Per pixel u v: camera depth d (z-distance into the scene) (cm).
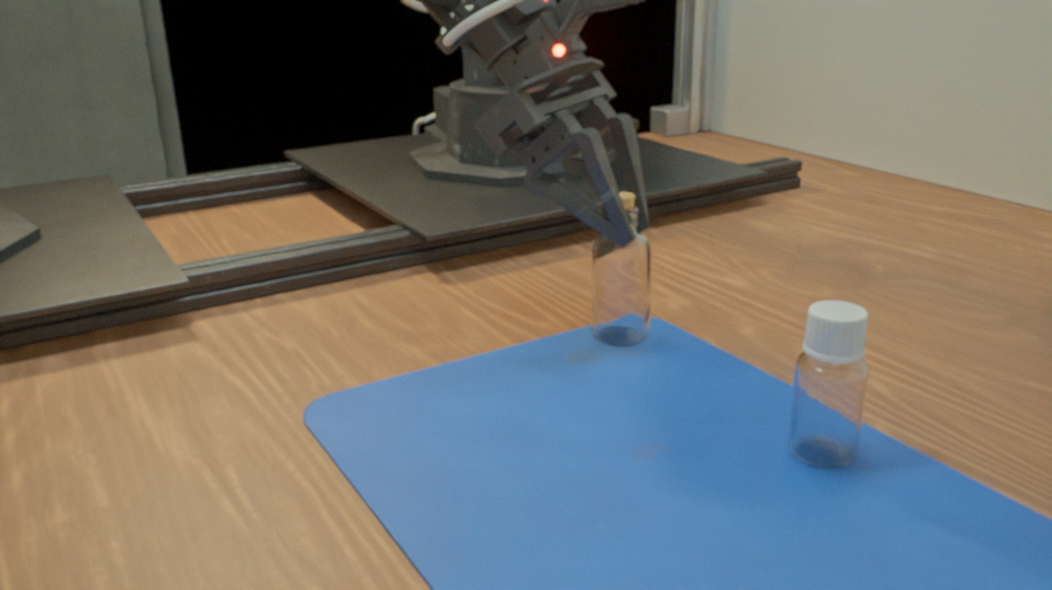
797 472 47.2
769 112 119.6
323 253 73.6
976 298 69.5
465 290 72.9
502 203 83.0
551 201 83.4
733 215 90.9
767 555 41.0
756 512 44.0
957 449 49.4
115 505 45.9
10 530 44.1
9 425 53.7
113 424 53.6
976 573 39.6
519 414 53.4
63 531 43.9
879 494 45.2
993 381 56.8
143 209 93.3
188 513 45.1
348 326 66.5
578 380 57.4
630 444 50.1
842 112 109.5
